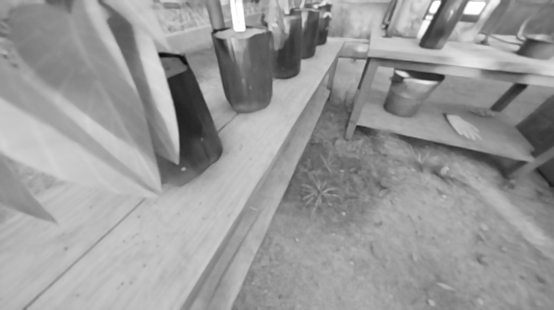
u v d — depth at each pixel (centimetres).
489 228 67.0
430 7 72.8
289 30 55.2
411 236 65.0
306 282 54.7
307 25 74.1
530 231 66.1
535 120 94.5
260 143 39.9
